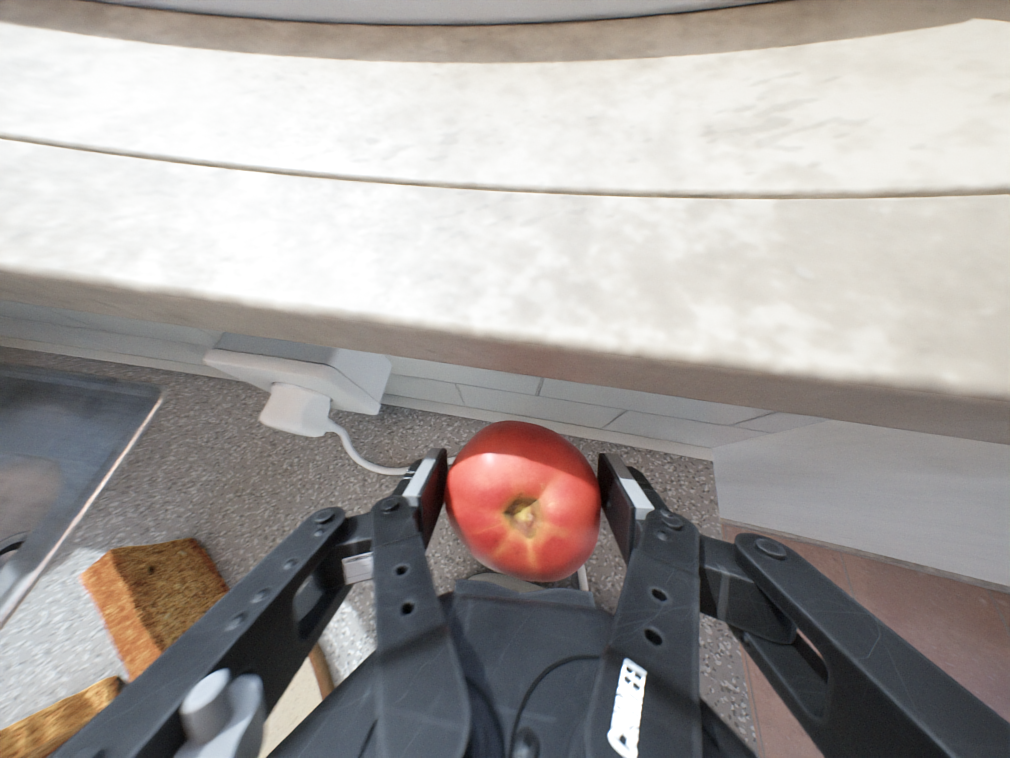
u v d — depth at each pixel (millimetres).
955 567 814
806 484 401
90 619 301
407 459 332
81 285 105
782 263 85
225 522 322
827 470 331
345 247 101
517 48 138
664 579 65
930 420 81
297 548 83
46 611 307
